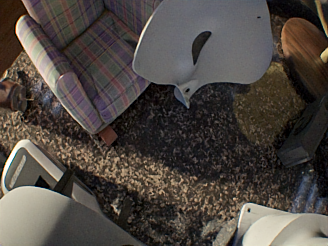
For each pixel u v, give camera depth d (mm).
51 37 210
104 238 65
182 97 253
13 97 236
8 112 266
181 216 245
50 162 201
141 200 248
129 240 73
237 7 202
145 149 263
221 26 230
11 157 197
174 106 279
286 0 350
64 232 59
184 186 254
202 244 237
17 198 64
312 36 303
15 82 255
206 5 199
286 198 254
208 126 274
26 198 65
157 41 195
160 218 244
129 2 201
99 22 235
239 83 292
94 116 215
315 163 267
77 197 192
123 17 234
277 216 216
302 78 285
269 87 294
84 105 186
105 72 217
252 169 262
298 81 292
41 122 265
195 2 193
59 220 62
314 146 213
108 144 239
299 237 167
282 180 260
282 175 262
